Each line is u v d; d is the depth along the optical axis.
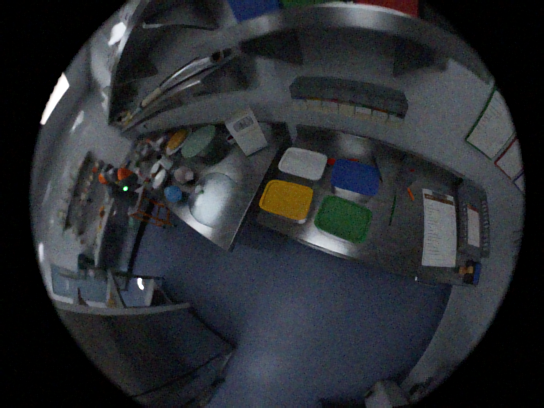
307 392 0.603
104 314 0.338
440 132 0.302
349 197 0.539
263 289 1.282
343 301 1.047
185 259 1.638
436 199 0.404
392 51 0.193
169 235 1.879
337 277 1.159
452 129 0.248
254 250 1.470
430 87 0.205
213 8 0.185
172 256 1.714
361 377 0.558
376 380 0.461
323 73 0.394
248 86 0.570
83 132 0.802
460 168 0.325
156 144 1.212
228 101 0.709
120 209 1.581
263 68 0.454
